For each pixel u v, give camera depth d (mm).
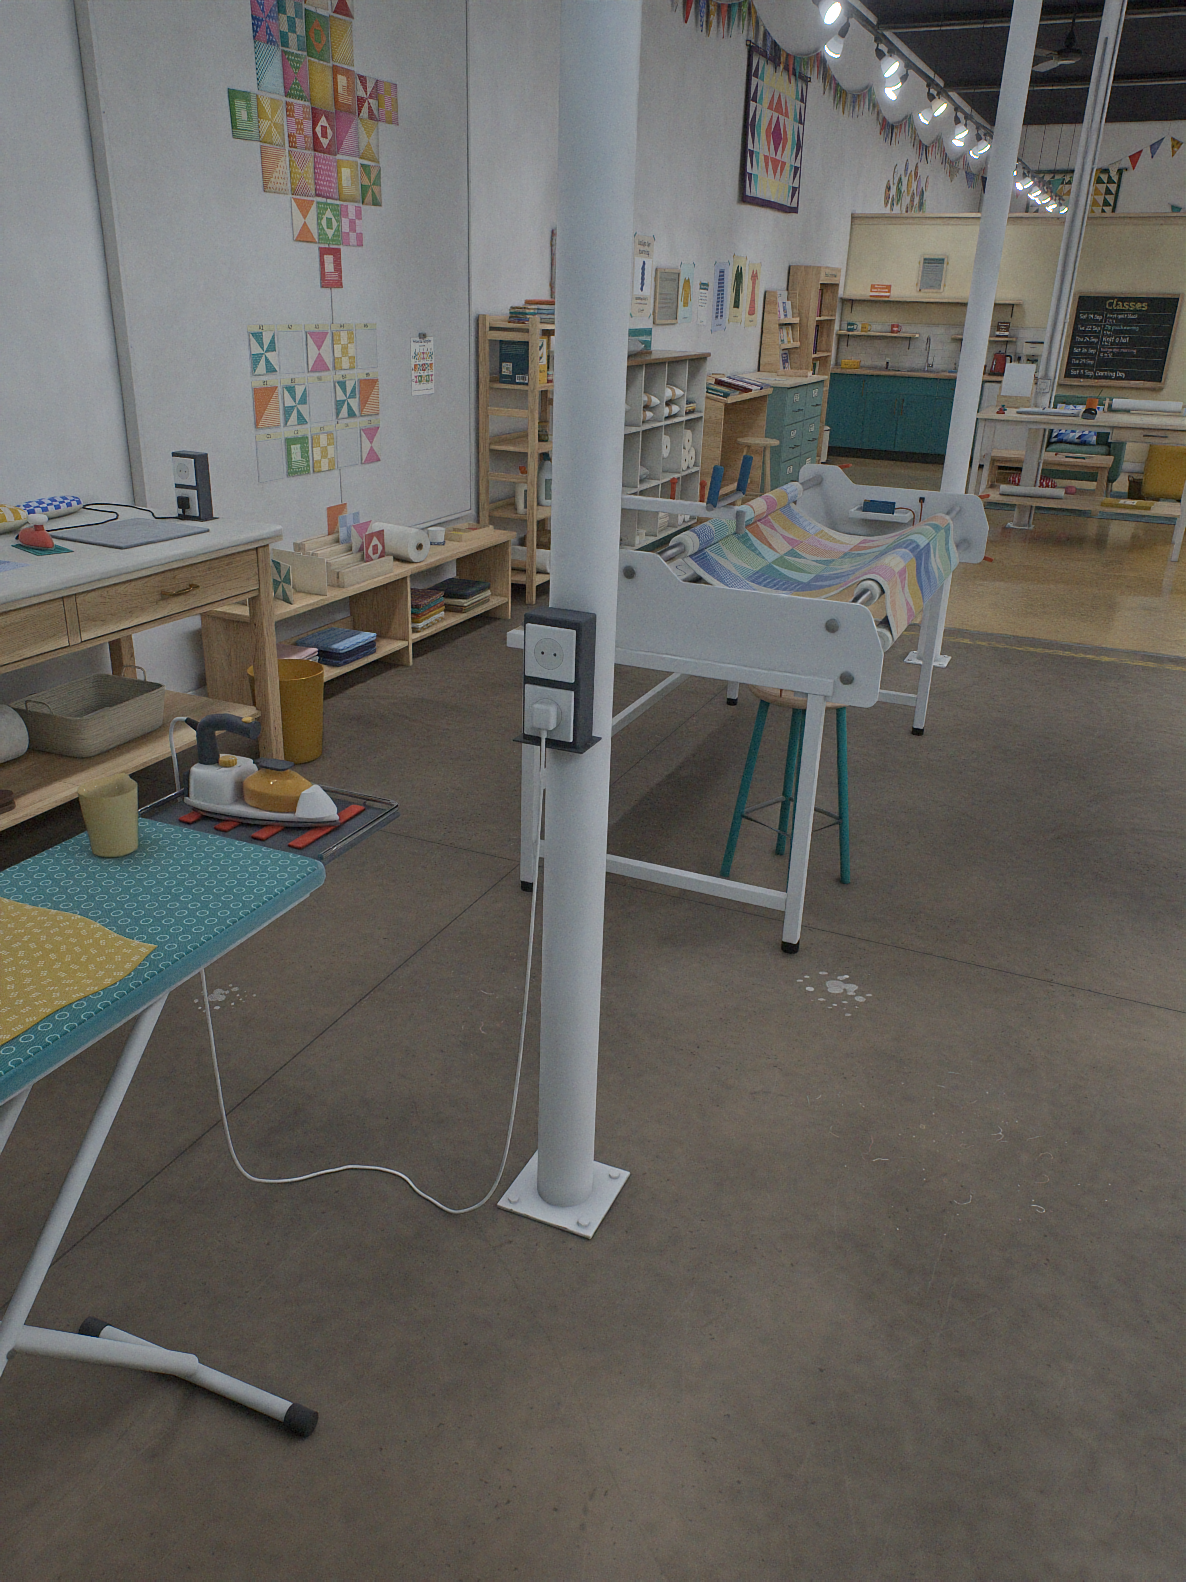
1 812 3369
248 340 4827
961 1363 2090
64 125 3962
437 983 3144
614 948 3340
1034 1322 2180
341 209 5206
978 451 8894
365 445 5659
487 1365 2049
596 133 1689
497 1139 2581
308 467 5301
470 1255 2275
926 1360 2093
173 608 3713
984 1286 2252
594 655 1943
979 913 3607
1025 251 12752
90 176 4084
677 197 8714
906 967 3301
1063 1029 3050
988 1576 1754
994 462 10493
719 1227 2364
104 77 4009
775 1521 1815
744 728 5064
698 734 4977
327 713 5061
